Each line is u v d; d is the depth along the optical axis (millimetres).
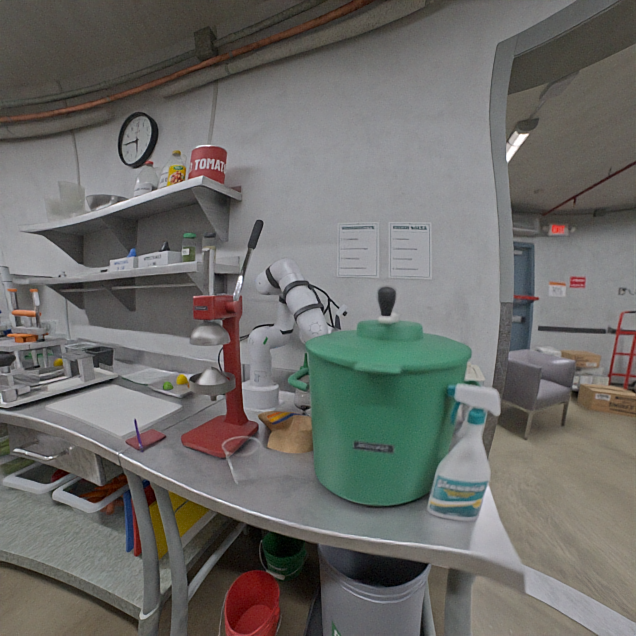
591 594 1052
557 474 1678
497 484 1656
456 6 843
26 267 1876
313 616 822
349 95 991
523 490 1552
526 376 2263
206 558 1124
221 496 521
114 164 1441
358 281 1079
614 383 3354
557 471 1709
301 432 751
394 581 881
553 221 3394
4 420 791
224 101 1164
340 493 522
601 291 3291
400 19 896
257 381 1008
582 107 1598
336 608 638
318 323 813
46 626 958
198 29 1153
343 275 1090
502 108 826
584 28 774
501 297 922
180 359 1348
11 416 777
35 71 1478
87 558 907
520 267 3747
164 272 1007
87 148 1505
